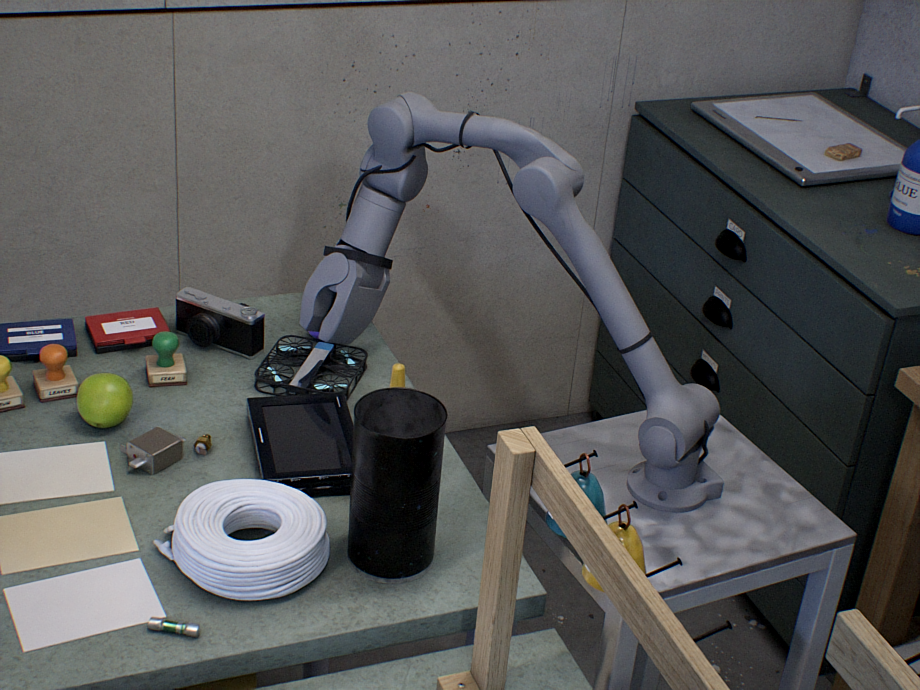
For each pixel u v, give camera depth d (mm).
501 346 3369
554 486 1334
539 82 3043
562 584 2990
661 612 1175
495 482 1408
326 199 3000
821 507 1875
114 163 2791
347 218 1946
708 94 3217
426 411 1603
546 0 2951
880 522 2506
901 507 2446
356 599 1587
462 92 2988
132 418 1855
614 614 1706
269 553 1555
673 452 1781
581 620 2898
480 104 3019
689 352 3006
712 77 3198
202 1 2684
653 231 3088
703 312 2882
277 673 2698
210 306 1996
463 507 1748
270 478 1713
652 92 3160
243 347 1997
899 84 3161
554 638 1625
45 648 1482
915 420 2383
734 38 3166
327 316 1919
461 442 3412
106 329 2003
